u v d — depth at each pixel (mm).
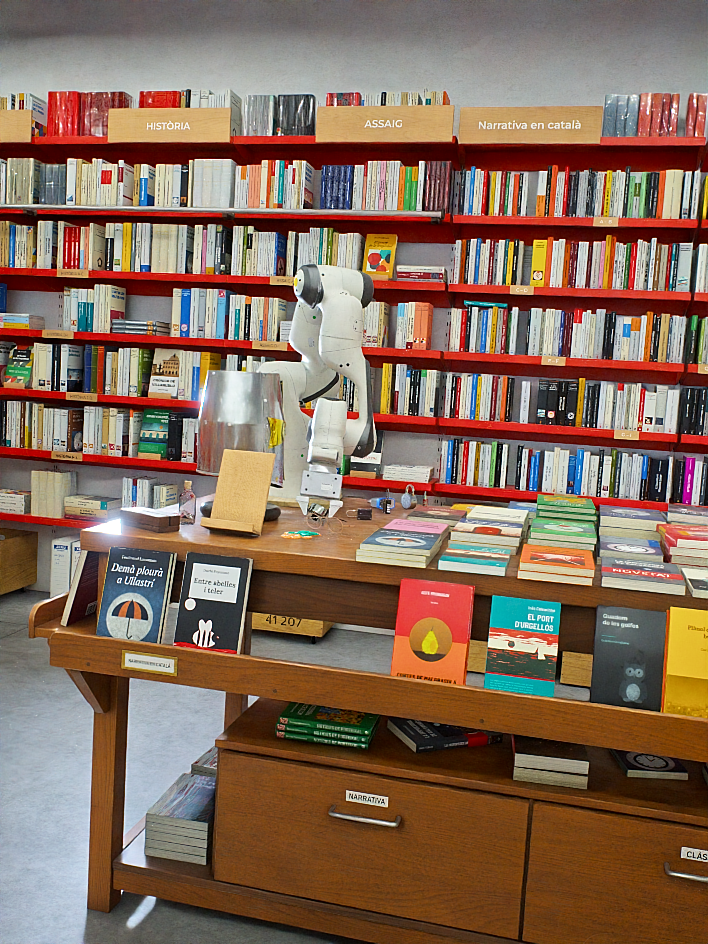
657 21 3943
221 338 4256
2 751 2844
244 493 2025
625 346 3864
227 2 4387
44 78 4644
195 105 4244
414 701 1659
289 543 1930
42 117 4538
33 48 4645
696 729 1546
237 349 4398
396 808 1858
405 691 1662
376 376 4358
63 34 4600
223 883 1963
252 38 4372
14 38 4666
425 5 4169
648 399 3856
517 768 1839
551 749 1867
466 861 1832
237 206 4188
